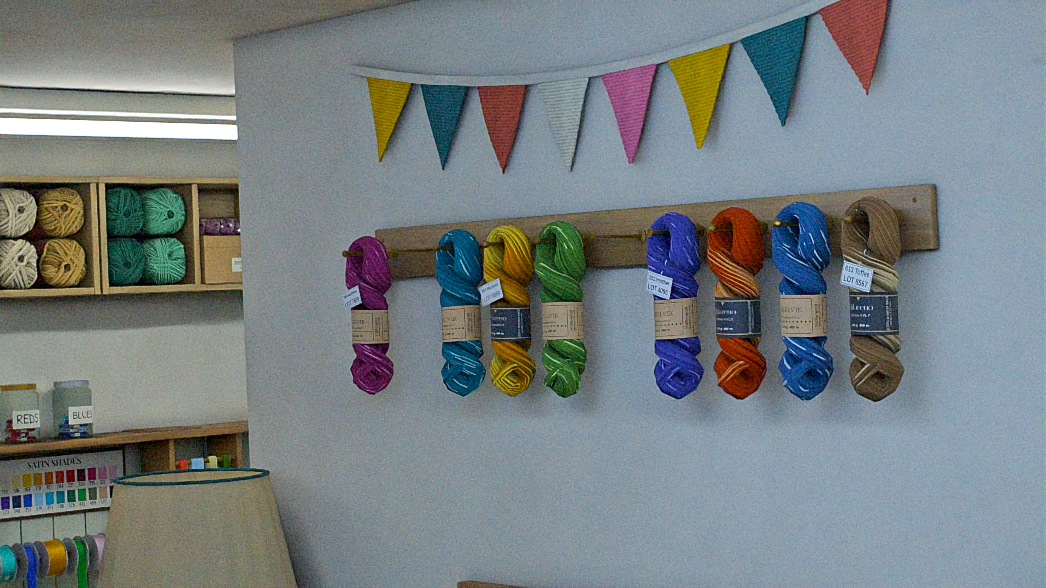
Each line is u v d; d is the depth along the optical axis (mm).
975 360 2456
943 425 2493
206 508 3263
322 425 3428
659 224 2716
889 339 2455
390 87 3245
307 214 3442
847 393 2602
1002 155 2418
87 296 5533
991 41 2425
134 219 5375
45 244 5253
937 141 2487
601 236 2781
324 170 3403
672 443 2832
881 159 2551
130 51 3683
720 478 2767
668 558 2844
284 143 3484
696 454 2799
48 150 5465
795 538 2673
